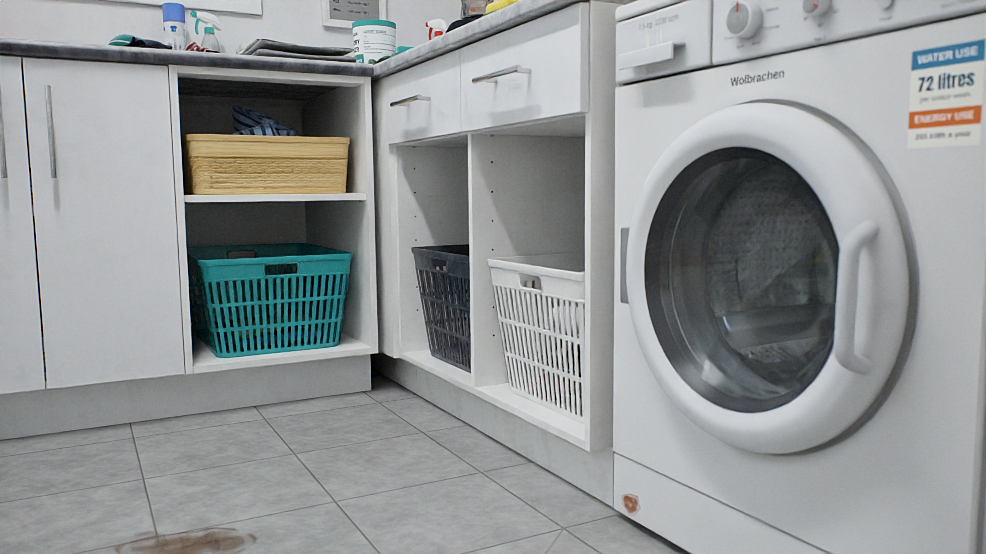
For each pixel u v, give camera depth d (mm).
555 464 1541
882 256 815
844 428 891
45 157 1731
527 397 1625
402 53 1871
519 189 1737
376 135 2138
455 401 1943
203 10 2482
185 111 2464
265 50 1950
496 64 1509
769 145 927
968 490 786
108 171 1793
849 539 915
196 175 1943
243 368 2045
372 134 2166
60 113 1737
